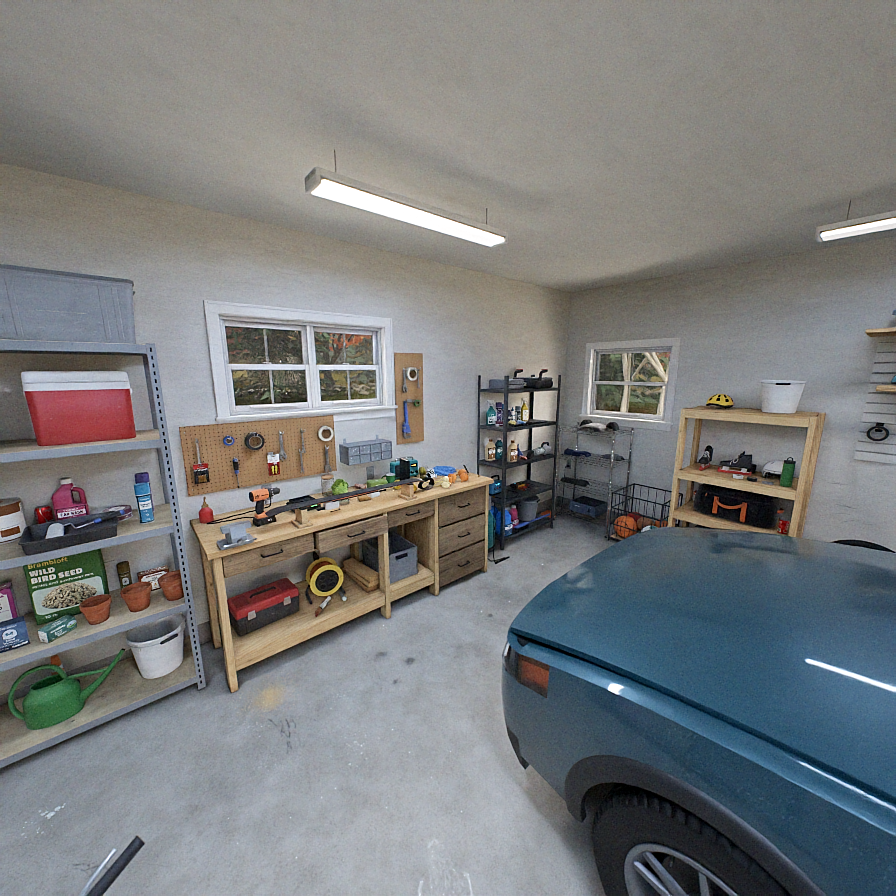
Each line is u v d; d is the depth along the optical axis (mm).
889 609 1311
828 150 1702
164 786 1742
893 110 1441
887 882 733
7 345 1590
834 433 3162
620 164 1815
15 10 1035
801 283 3196
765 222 2530
